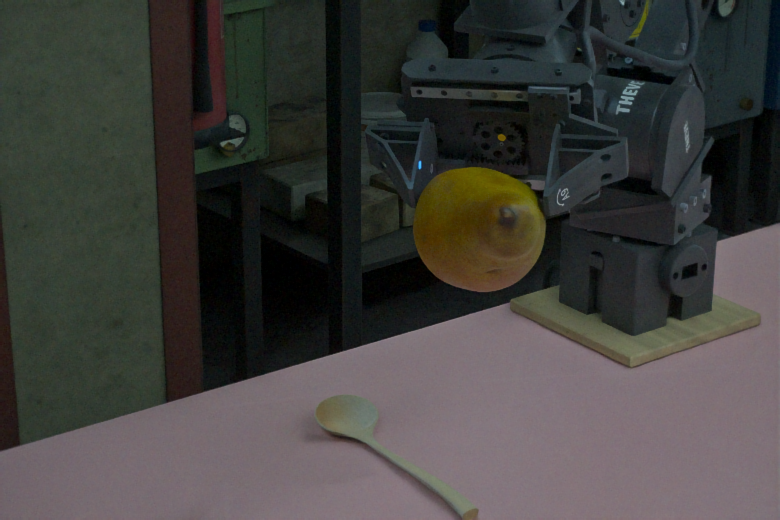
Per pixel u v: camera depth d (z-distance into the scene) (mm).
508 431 1201
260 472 1146
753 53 3478
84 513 1095
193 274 2158
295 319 3209
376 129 1066
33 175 1982
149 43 2030
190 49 2064
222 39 2265
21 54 1930
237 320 2918
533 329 1363
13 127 1949
